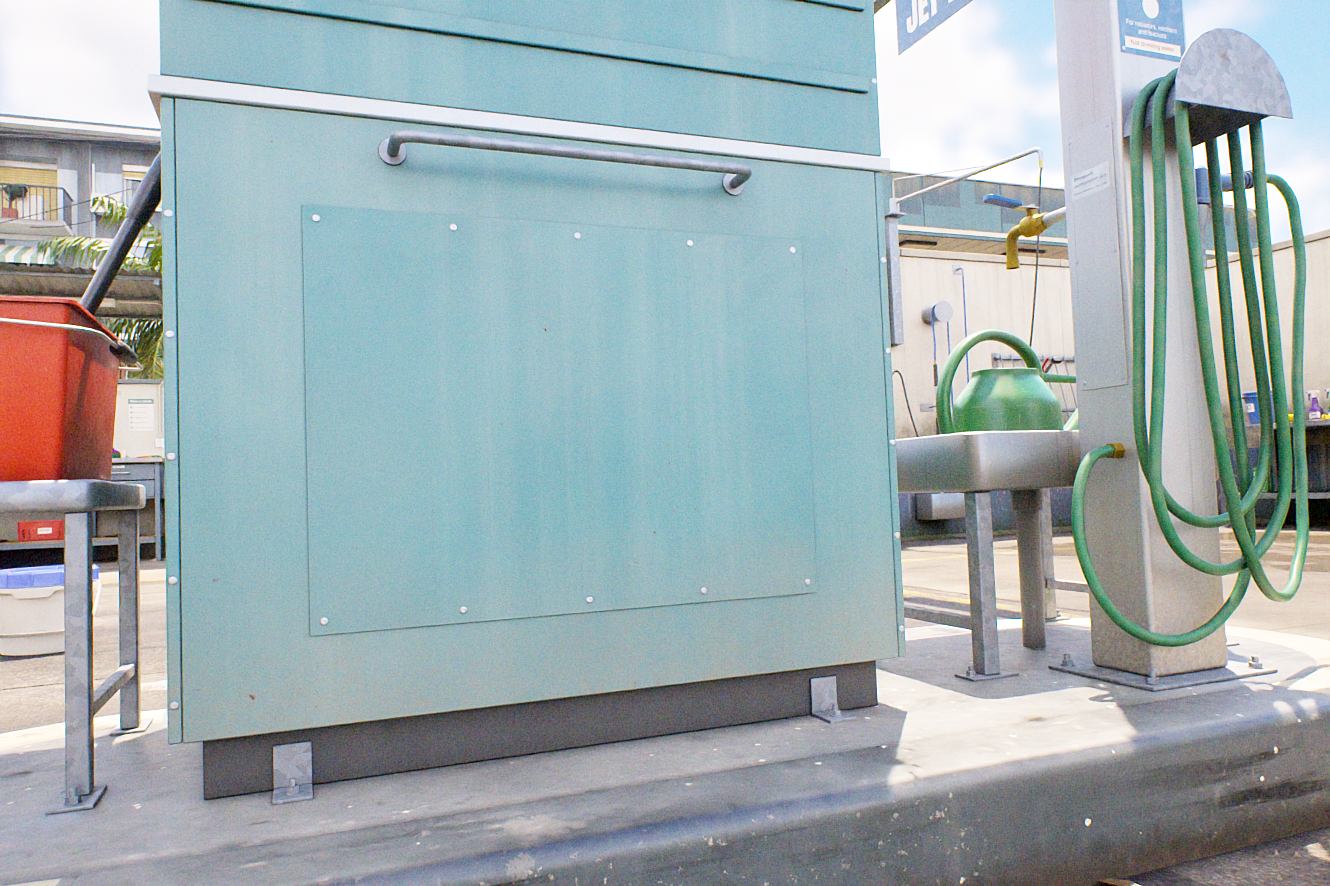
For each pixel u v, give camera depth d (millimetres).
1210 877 1042
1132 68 1420
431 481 1056
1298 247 1609
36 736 1300
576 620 1109
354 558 1021
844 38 1298
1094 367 1454
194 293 982
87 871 807
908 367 7054
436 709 1045
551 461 1108
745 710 1215
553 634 1098
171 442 966
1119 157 1406
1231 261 7701
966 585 3931
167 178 979
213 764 988
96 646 3111
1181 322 1425
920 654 1653
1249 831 1125
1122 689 1329
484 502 1076
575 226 1137
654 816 886
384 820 903
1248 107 1320
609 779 1005
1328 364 7002
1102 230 1435
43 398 1027
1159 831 1075
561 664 1100
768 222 1237
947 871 968
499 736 1098
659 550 1151
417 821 897
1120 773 1064
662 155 1122
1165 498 1331
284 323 1012
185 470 969
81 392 1111
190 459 971
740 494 1195
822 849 919
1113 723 1152
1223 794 1117
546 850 829
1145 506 1377
